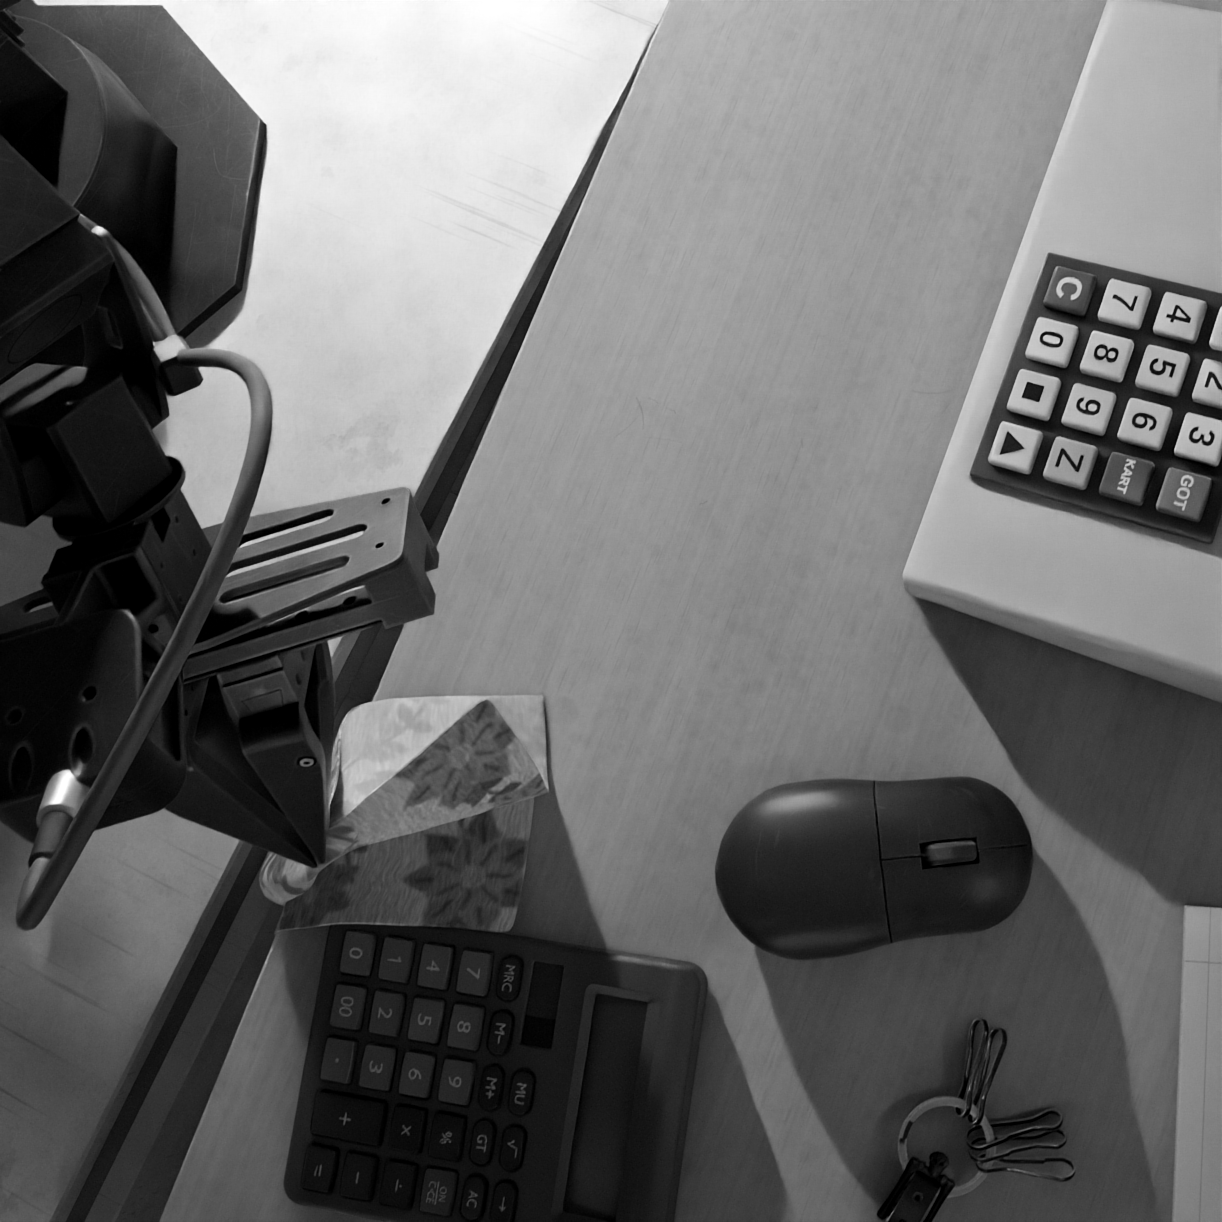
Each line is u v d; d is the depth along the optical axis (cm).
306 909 68.2
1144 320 68.3
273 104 90.5
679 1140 63.9
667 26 78.3
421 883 68.4
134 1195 108.2
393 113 89.8
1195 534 65.0
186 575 52.8
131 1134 108.1
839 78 77.0
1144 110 71.6
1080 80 73.1
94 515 51.6
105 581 50.0
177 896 80.0
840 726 69.5
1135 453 66.6
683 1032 64.5
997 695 69.3
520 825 69.3
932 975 66.7
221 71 91.2
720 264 75.1
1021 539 67.1
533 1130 64.5
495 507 73.0
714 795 69.1
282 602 52.4
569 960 66.1
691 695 70.3
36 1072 78.2
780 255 75.0
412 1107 65.2
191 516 54.6
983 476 68.0
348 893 68.1
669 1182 63.2
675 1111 63.8
